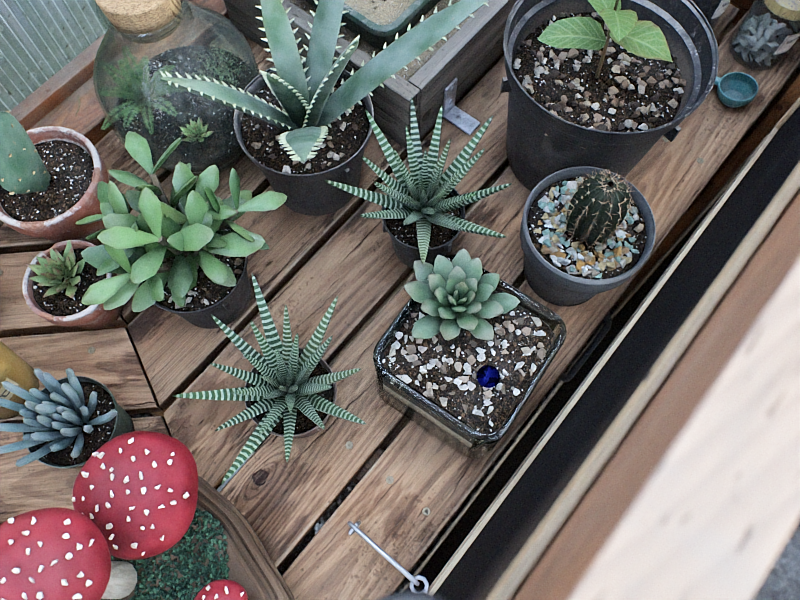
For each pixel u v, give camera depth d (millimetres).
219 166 733
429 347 594
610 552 188
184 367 690
